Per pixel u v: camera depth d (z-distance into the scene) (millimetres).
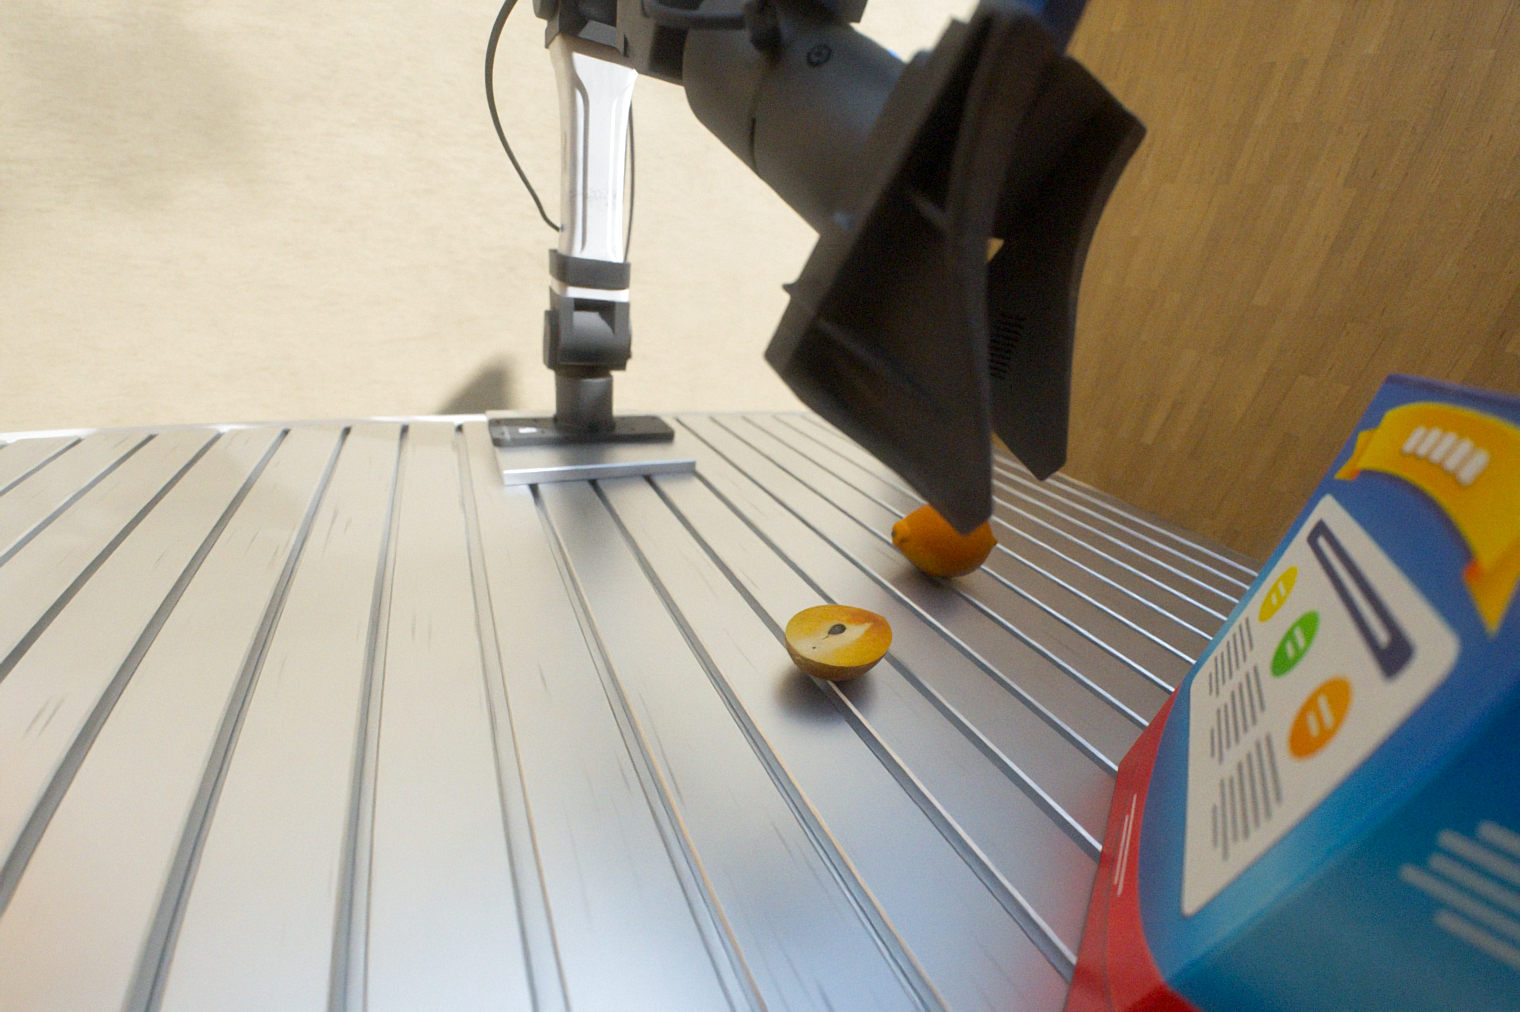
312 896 161
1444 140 372
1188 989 111
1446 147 372
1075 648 350
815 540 444
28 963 128
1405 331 419
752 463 596
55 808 177
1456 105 360
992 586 413
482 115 749
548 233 870
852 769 239
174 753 196
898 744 256
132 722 204
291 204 693
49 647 228
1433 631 88
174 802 179
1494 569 78
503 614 304
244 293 714
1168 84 549
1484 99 343
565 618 309
